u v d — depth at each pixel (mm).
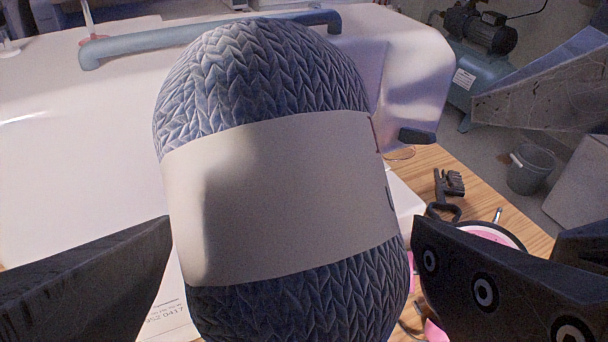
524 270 57
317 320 70
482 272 66
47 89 163
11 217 178
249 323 71
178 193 81
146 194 214
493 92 112
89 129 173
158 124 84
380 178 88
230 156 74
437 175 561
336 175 77
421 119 324
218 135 75
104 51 176
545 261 61
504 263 61
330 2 1715
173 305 293
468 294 70
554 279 53
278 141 74
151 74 181
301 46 82
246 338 72
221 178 75
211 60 78
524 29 1865
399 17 296
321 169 76
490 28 1773
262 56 77
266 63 76
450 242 77
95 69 182
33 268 54
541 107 116
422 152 625
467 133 2050
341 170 78
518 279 56
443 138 1995
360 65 253
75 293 55
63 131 167
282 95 75
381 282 77
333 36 242
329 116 80
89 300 59
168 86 83
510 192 1644
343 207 77
